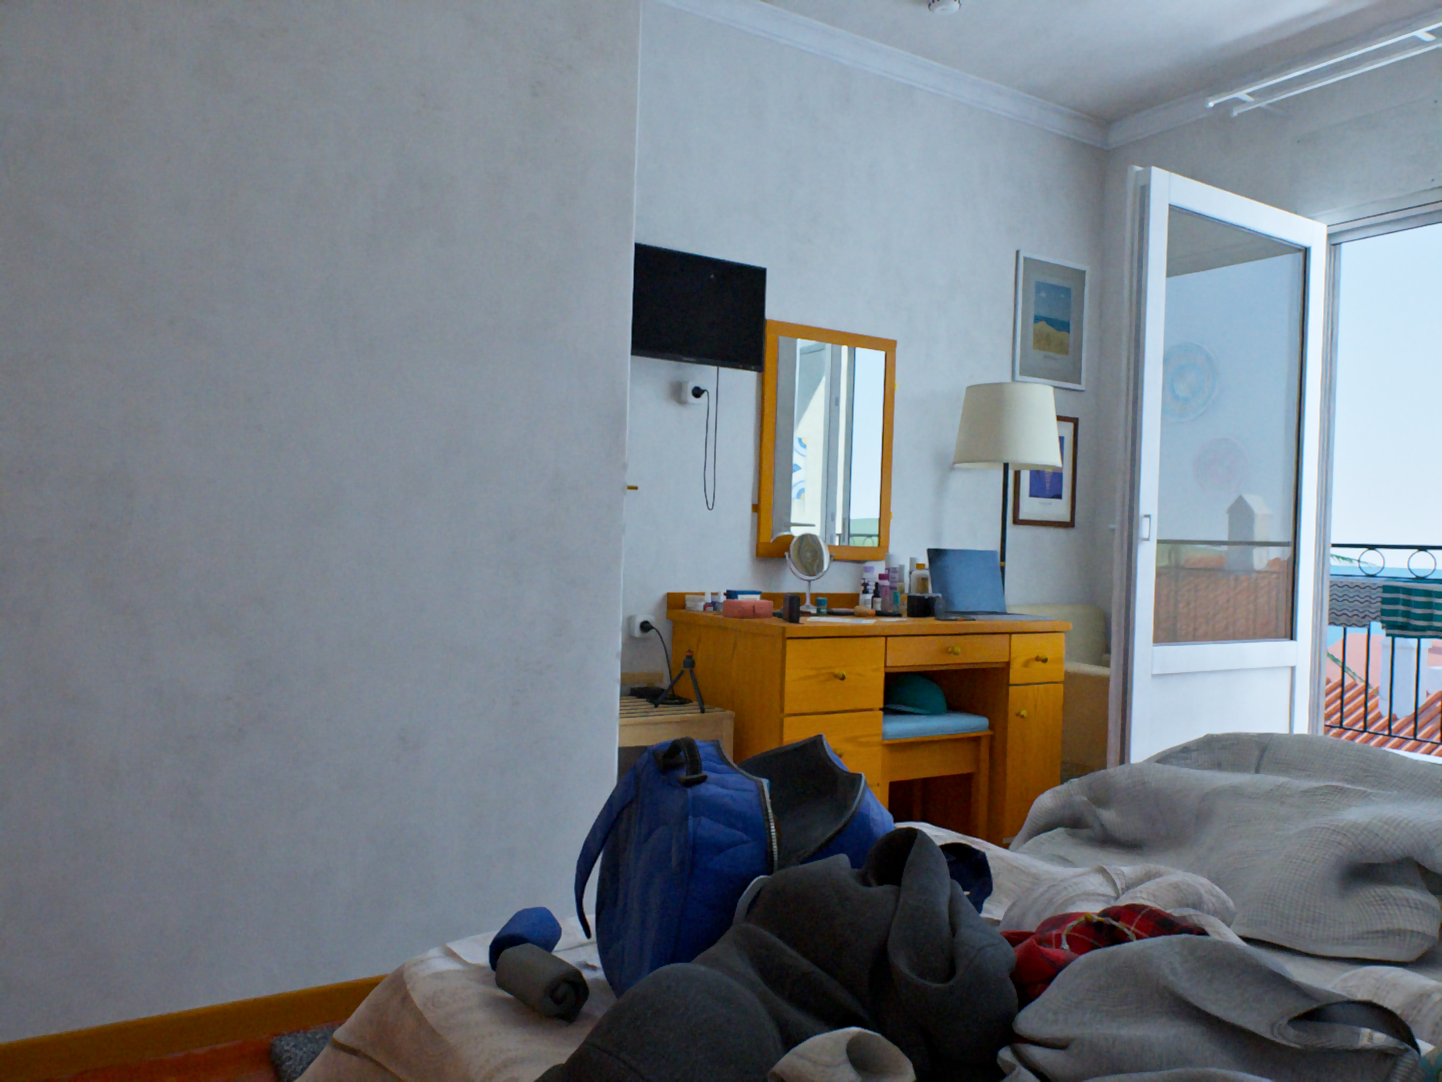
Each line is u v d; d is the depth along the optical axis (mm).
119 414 1986
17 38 1892
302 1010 2165
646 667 3464
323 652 2184
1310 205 3813
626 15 2504
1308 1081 702
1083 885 1120
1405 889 1336
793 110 3713
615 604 2524
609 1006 1094
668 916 963
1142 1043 702
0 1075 1902
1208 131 4164
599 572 2500
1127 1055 697
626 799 1091
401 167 2243
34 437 1918
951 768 3391
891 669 3198
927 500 4073
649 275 3295
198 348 2052
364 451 2217
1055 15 3586
